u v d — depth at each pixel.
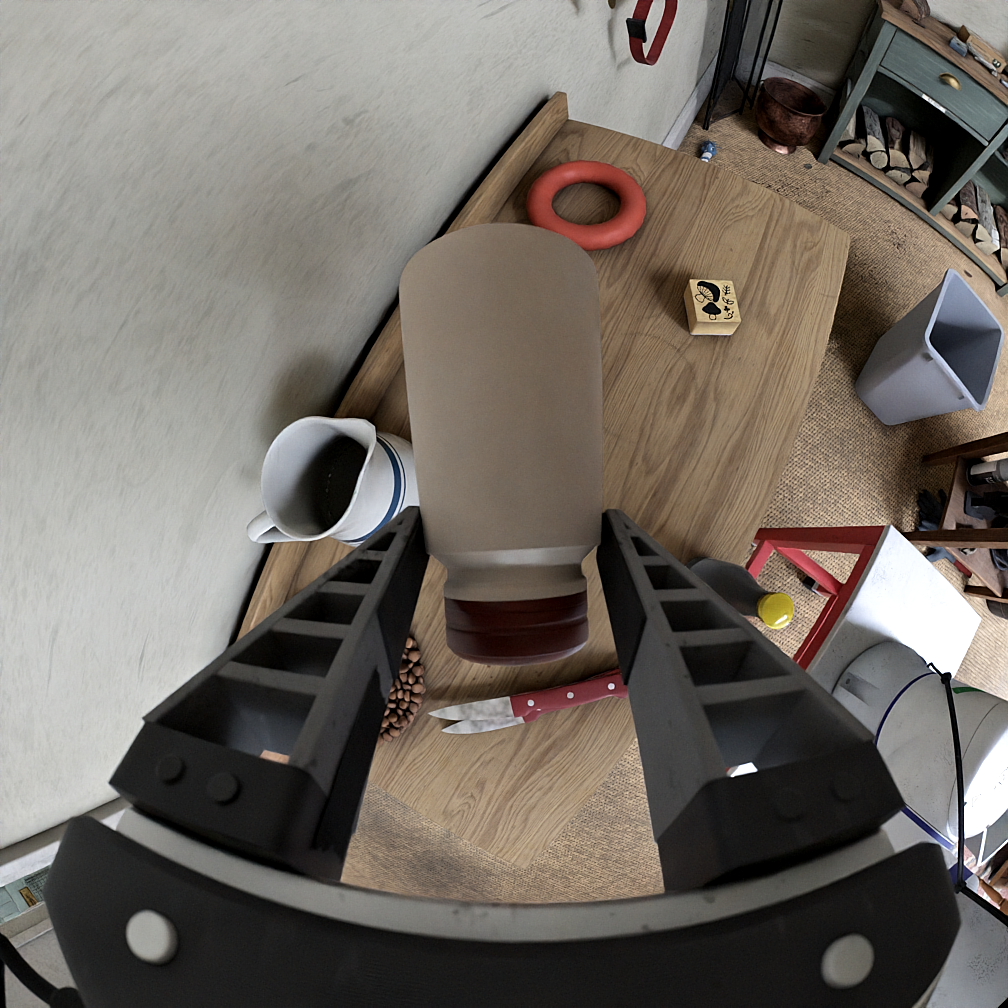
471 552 0.094
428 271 0.099
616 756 0.396
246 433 0.356
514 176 0.452
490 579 0.097
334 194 0.293
